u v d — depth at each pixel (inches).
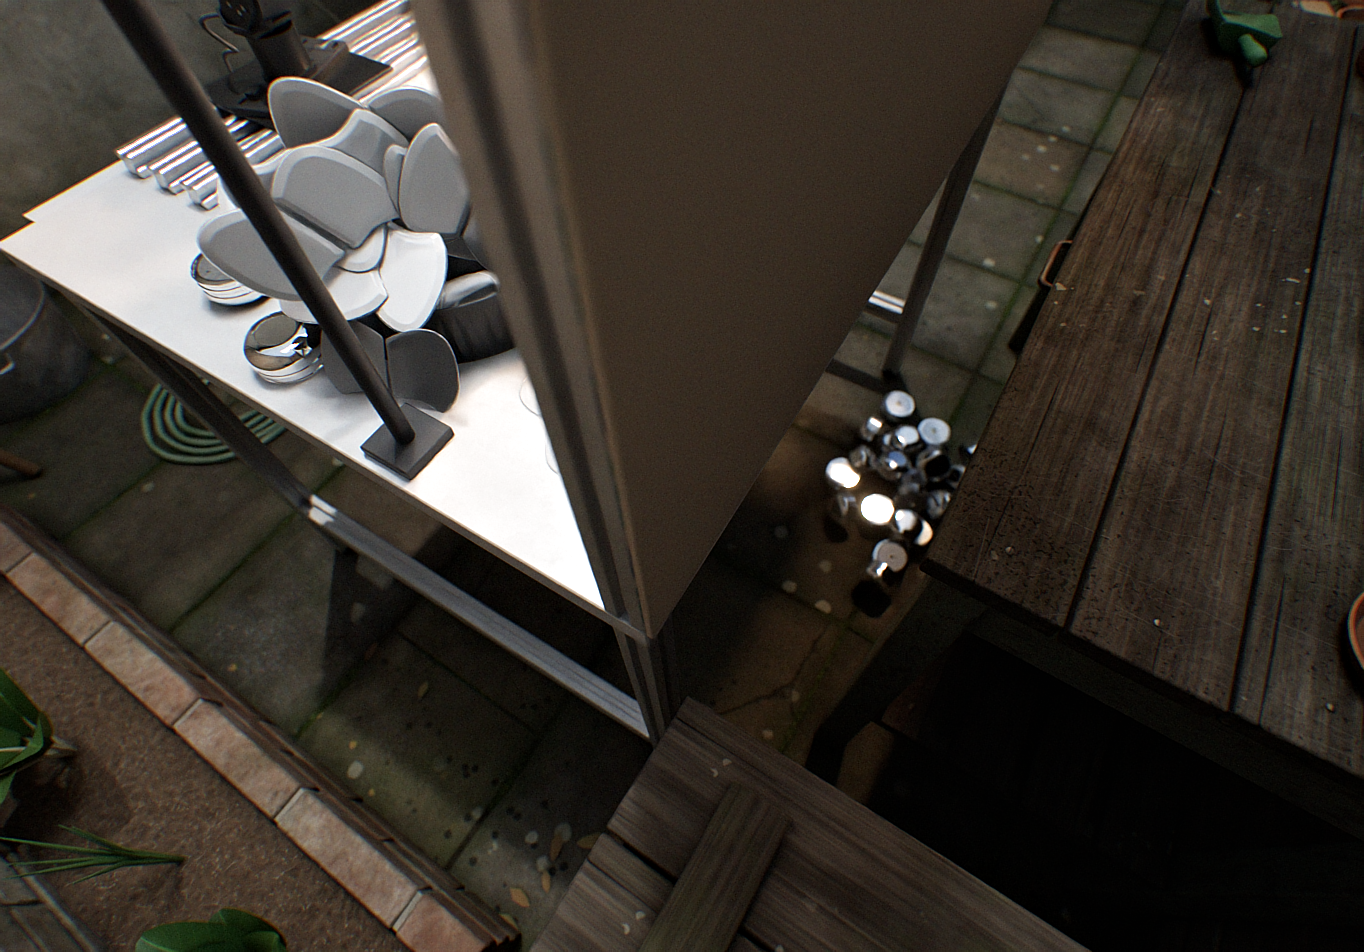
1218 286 29.03
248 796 39.51
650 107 7.80
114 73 73.07
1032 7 33.32
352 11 91.64
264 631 54.55
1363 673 19.36
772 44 9.85
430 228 23.01
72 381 68.40
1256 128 35.46
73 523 60.32
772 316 16.21
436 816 47.00
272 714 50.94
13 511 57.68
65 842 39.52
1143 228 31.21
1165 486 23.59
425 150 21.14
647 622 18.99
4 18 64.16
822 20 11.07
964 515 23.11
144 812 40.50
